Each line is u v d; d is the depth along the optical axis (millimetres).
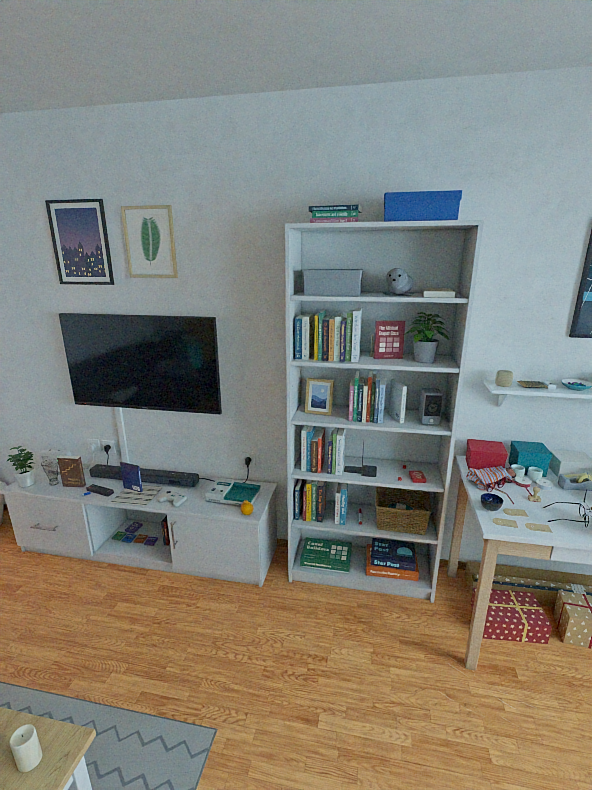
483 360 2136
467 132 1846
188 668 1929
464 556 2513
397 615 2209
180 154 2109
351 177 1991
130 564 2564
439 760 1574
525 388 2017
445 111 1837
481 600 1789
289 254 1857
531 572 2400
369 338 2180
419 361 1984
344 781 1512
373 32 1433
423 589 2271
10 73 1740
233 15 1328
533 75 1739
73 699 1791
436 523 2250
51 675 1899
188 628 2137
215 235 2202
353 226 1766
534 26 1399
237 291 2273
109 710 1747
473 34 1448
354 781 1512
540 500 1856
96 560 2610
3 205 2382
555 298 1983
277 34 1443
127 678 1884
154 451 2714
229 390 2471
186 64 1665
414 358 2014
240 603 2290
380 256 2045
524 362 2101
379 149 1932
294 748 1614
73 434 2800
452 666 1933
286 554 2665
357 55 1597
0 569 2546
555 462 2096
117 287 2403
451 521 2457
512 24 1387
